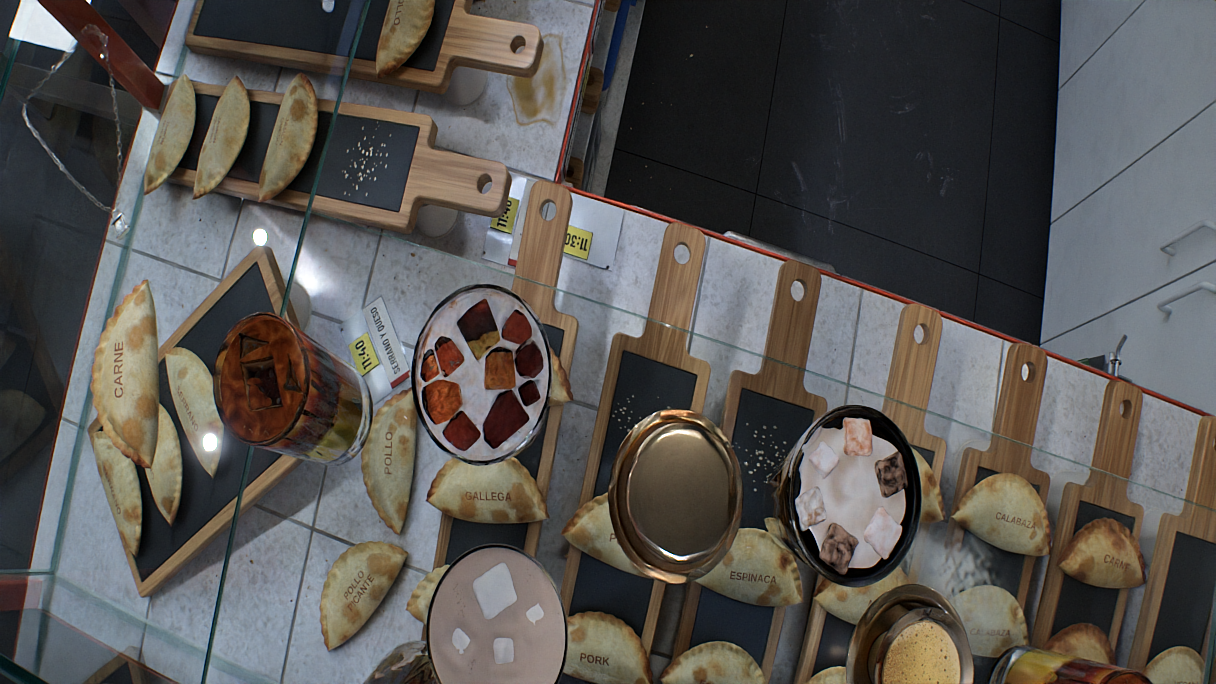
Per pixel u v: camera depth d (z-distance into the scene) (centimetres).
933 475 81.3
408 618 90.3
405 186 87.8
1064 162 175.4
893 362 84.1
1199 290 116.5
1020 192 189.6
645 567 58.2
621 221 96.5
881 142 191.5
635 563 58.2
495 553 48.7
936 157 190.9
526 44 87.7
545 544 91.4
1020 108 192.8
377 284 95.9
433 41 90.4
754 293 95.3
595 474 85.0
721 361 94.2
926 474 81.5
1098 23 165.4
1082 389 93.2
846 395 93.6
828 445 48.0
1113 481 81.7
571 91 99.1
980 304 185.6
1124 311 140.0
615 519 58.7
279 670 89.5
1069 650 79.1
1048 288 174.6
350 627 88.0
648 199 189.8
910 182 190.0
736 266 95.8
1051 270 174.5
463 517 83.8
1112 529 79.9
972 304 185.6
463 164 86.7
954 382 93.5
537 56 88.0
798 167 190.7
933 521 81.4
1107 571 78.6
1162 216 130.9
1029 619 89.3
